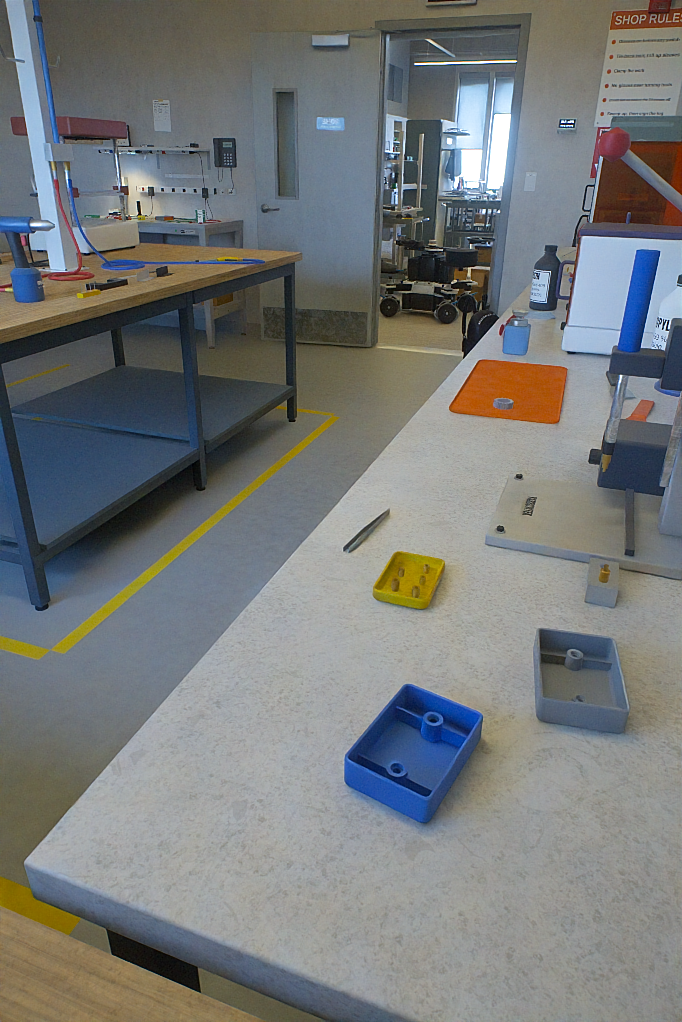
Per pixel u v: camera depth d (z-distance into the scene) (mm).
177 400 3541
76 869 445
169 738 548
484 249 8698
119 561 2534
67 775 1650
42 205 2734
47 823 1530
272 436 3716
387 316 6675
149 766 522
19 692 1904
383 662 635
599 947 406
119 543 2653
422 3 4489
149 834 469
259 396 3623
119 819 480
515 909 426
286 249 5328
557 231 4771
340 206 5108
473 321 4873
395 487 981
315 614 702
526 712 580
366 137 4872
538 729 563
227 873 445
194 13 4993
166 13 5060
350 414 4064
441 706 560
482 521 891
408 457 1082
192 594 2348
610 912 425
